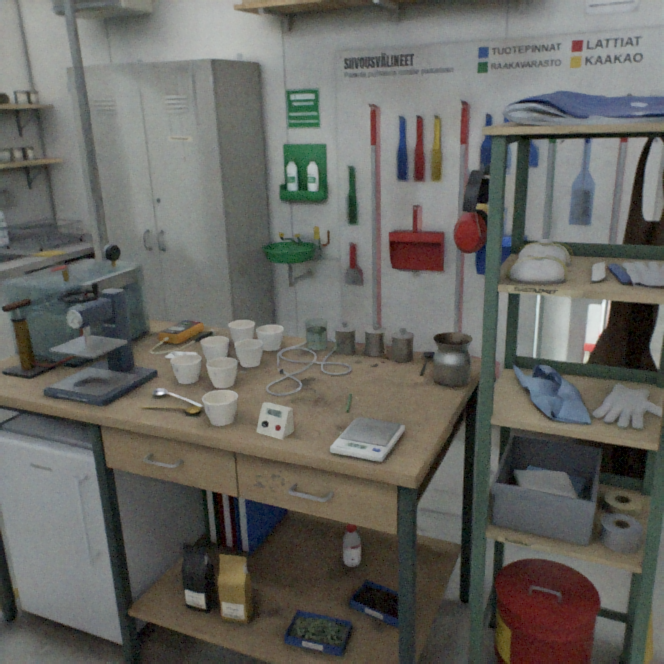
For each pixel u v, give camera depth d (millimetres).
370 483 1545
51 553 2166
